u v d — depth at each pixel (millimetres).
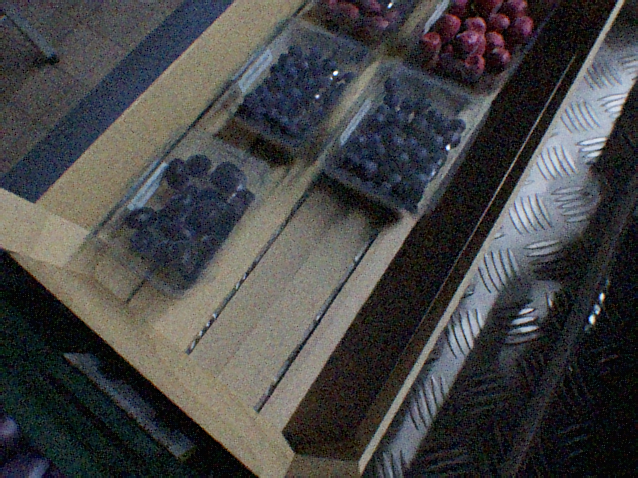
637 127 313
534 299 269
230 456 241
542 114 309
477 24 309
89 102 304
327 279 284
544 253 281
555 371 236
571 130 317
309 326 276
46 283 217
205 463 223
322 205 306
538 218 291
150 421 226
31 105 1131
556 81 332
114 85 309
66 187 263
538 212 293
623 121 316
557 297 269
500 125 320
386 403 205
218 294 286
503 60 286
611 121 317
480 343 262
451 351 261
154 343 243
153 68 314
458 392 252
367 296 276
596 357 230
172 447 214
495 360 257
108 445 170
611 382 216
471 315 269
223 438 180
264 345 270
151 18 1237
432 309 250
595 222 286
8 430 219
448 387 253
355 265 290
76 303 214
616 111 320
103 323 214
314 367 261
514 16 314
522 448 221
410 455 241
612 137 312
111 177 294
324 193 310
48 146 291
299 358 264
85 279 275
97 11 1252
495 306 270
